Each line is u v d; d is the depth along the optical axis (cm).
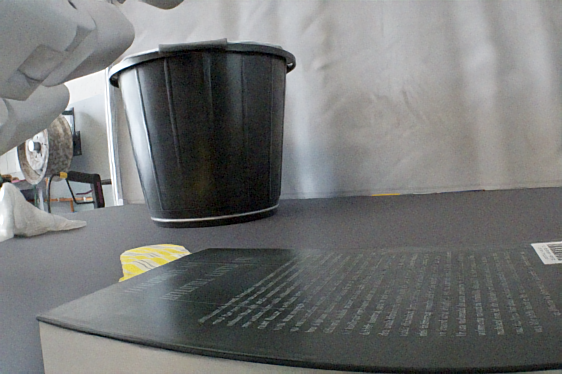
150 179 66.5
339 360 11.0
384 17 83.7
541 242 20.2
